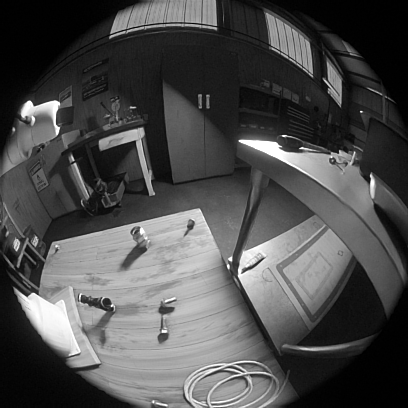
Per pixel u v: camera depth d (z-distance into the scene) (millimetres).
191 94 1032
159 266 219
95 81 648
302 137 1864
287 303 381
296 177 151
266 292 442
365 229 60
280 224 1110
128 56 622
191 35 646
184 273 211
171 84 891
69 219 1102
